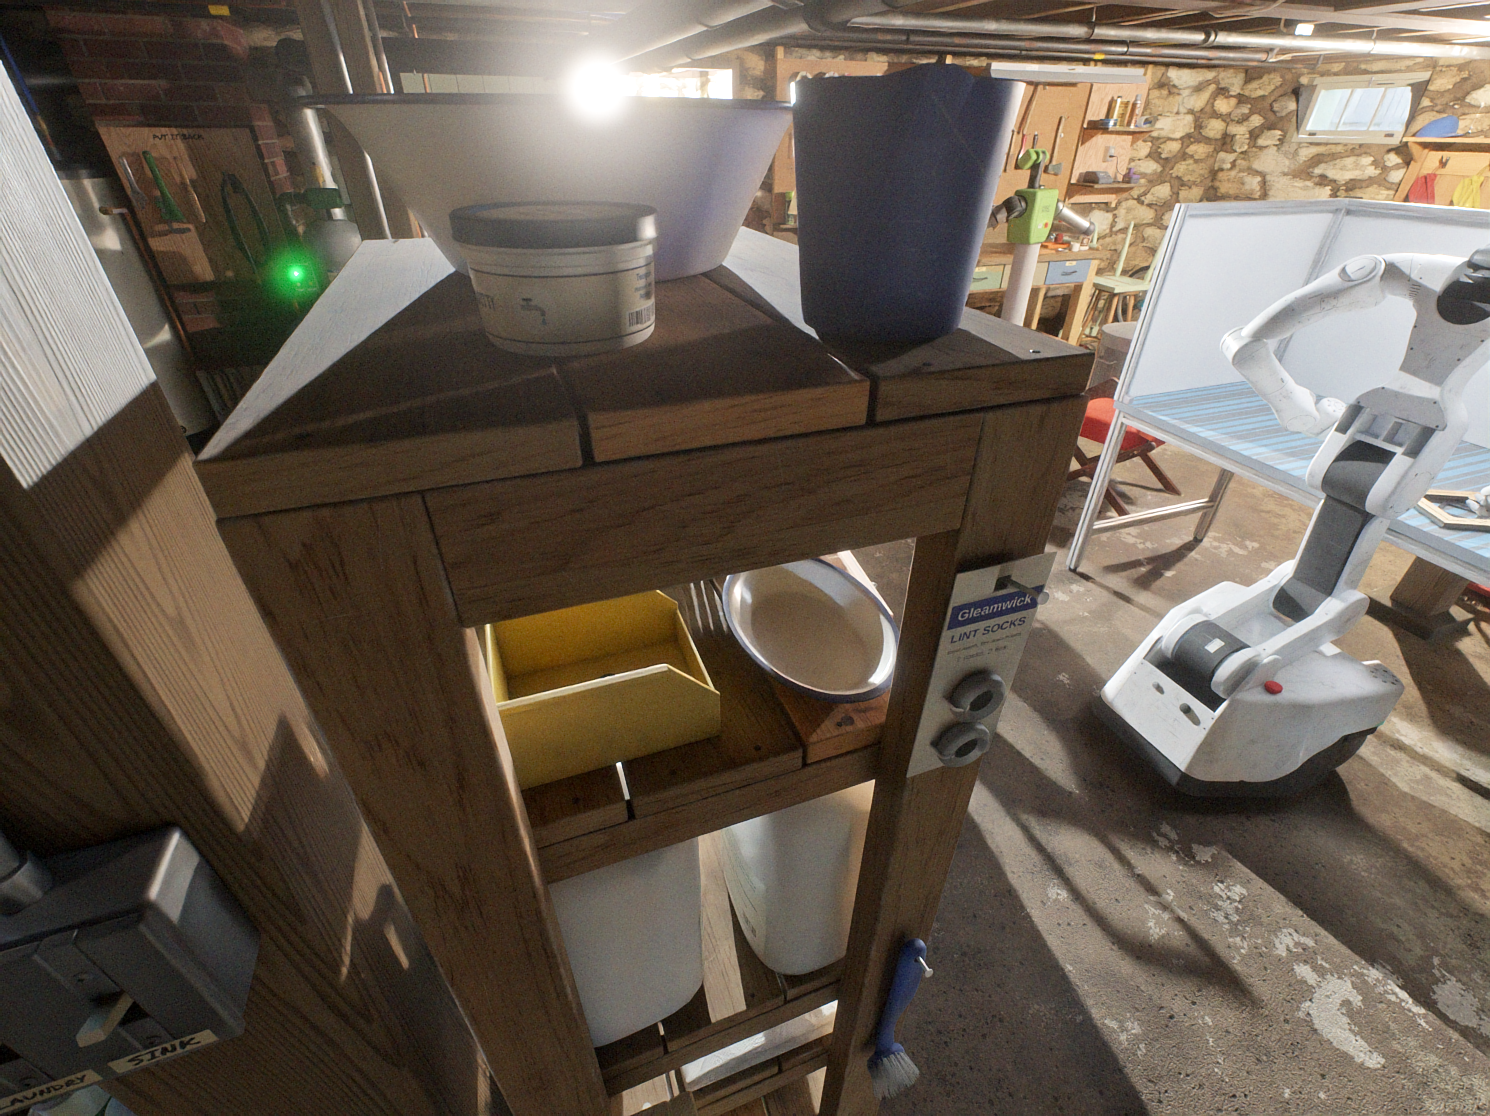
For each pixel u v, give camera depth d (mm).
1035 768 2038
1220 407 2486
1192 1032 1445
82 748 281
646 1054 614
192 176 3054
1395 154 4481
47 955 265
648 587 292
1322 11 2492
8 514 229
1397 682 1825
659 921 538
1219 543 3156
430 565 251
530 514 254
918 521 329
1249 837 1845
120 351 306
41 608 248
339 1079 467
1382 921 1652
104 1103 518
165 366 3369
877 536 324
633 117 344
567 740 417
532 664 508
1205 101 5234
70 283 279
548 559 267
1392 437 1628
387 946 503
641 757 449
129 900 282
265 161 3160
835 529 312
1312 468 1734
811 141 292
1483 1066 1397
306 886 387
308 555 233
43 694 264
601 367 290
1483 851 1815
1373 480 1617
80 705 271
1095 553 3073
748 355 307
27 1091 297
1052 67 4093
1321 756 1869
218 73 2944
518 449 240
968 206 293
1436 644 2547
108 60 2813
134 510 293
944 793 479
